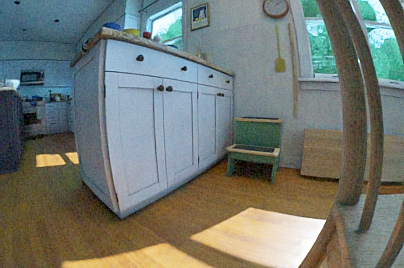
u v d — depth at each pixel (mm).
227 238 605
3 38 1628
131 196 689
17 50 2177
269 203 844
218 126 1384
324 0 111
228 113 1567
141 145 744
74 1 1855
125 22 2088
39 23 1988
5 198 536
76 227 571
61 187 921
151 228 670
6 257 187
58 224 547
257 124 1253
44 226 491
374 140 79
